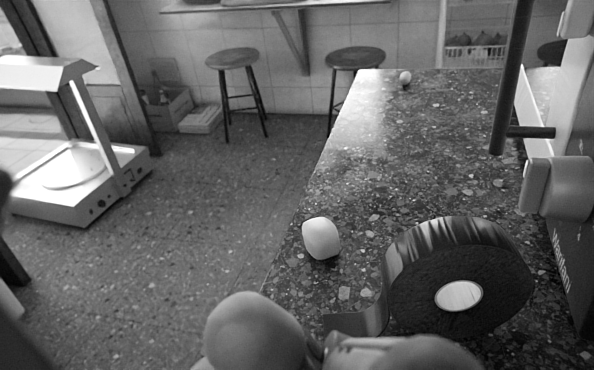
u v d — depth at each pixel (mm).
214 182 2113
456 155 455
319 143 2318
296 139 2384
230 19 2423
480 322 270
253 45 2475
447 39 2167
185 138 2542
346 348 100
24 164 2488
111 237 1846
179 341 1371
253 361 98
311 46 2382
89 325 1466
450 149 466
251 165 2208
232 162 2254
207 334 103
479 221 250
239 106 2746
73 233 1899
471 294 265
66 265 1731
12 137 2817
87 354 1372
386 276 261
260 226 1793
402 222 377
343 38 2308
